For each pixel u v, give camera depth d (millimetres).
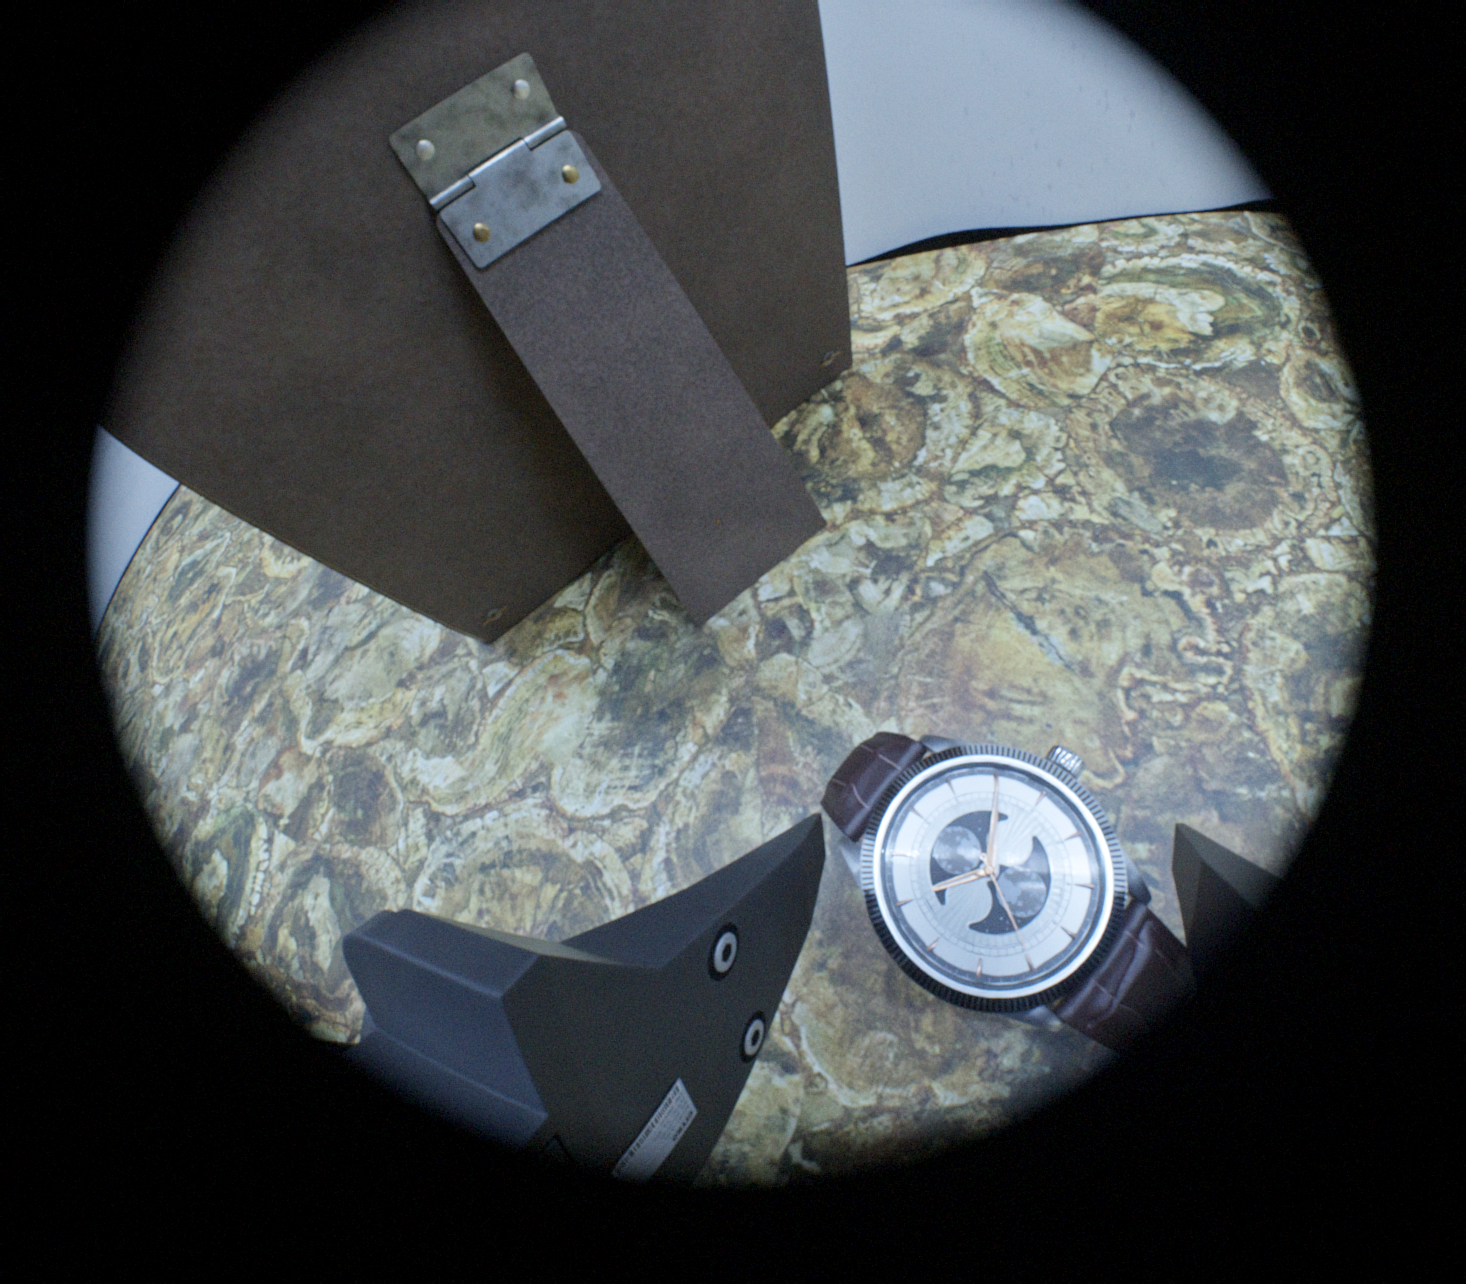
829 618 180
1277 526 144
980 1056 105
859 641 172
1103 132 216
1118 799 125
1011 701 147
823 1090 111
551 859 165
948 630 165
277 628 290
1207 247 215
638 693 189
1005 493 184
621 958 68
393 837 188
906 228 281
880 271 281
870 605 178
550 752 187
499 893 164
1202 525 154
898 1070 109
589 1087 54
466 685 217
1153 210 238
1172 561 151
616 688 193
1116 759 130
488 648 224
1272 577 138
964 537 180
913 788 95
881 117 237
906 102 233
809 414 238
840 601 182
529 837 172
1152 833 118
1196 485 161
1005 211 263
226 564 362
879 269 282
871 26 207
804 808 150
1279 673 125
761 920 87
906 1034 113
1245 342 182
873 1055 112
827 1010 121
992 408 206
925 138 245
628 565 224
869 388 234
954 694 154
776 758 161
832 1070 113
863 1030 116
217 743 254
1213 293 200
